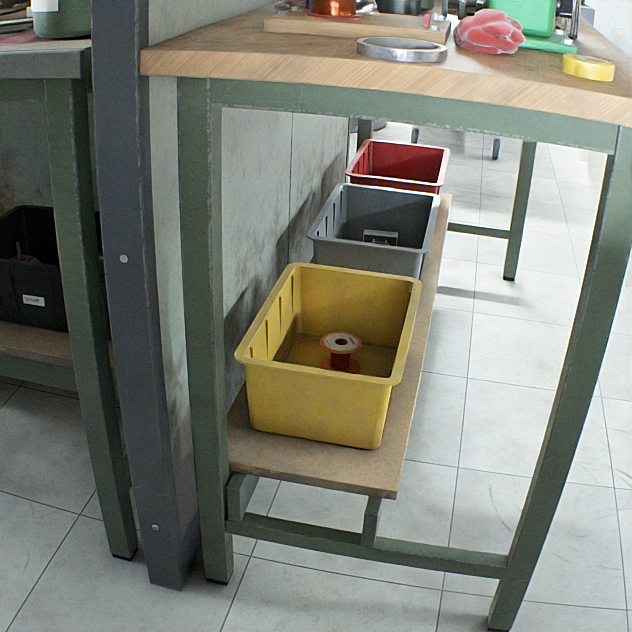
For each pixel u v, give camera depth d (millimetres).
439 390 1690
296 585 1181
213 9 919
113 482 1101
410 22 856
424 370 1759
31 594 1109
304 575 1201
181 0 812
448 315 1994
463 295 2099
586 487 1405
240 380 1365
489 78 668
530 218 2655
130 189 807
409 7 1012
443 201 2045
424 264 1683
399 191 1691
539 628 1100
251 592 1162
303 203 1675
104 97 757
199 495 1069
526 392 1692
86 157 866
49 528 1249
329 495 1378
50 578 1146
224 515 1088
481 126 724
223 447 1034
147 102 777
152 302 891
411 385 1266
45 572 1156
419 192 1693
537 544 979
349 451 1110
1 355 1356
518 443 1528
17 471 1373
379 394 1048
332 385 1058
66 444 1459
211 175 817
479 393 1684
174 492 1066
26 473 1371
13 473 1367
